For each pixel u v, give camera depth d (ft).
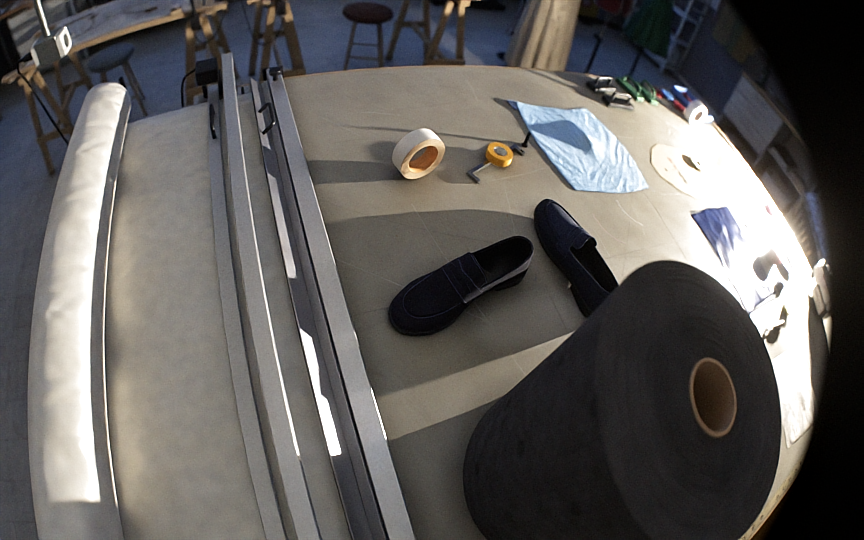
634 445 0.911
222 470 2.043
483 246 2.833
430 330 2.466
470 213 2.973
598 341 1.065
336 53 9.299
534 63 8.263
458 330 2.515
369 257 2.738
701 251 3.017
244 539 1.868
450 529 1.945
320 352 2.332
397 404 2.279
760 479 0.815
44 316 1.842
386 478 1.974
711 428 1.031
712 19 8.550
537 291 2.680
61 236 2.103
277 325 2.470
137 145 3.236
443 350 2.448
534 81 4.055
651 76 11.121
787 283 2.971
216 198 2.804
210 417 2.181
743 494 0.798
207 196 2.938
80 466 1.562
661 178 3.461
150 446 2.075
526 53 8.168
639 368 1.023
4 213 6.564
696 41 9.867
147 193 2.957
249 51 9.304
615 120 3.878
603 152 3.504
